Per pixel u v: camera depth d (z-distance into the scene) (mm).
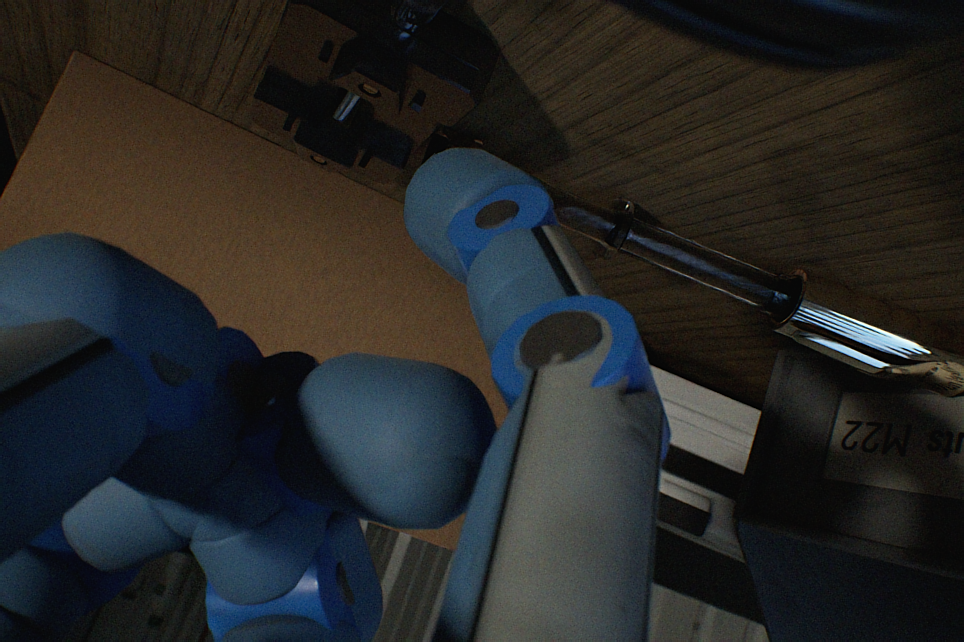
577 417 88
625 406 91
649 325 353
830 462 283
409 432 97
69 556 112
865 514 265
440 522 103
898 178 184
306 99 228
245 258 288
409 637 1351
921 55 146
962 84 150
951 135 165
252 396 112
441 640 75
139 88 282
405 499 97
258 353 117
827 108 168
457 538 305
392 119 221
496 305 110
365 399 101
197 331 101
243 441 106
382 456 97
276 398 110
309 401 105
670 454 393
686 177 215
